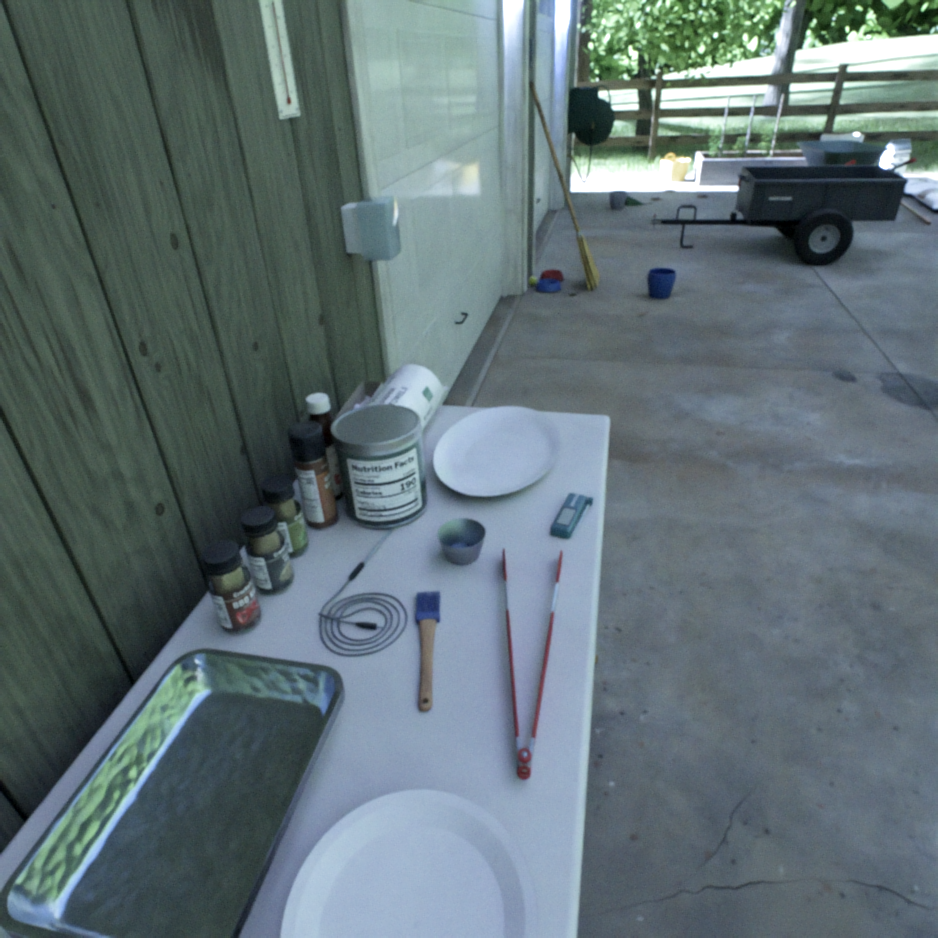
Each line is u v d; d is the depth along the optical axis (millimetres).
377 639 912
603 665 1786
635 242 5738
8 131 680
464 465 1288
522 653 884
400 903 602
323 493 1100
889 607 1928
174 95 924
